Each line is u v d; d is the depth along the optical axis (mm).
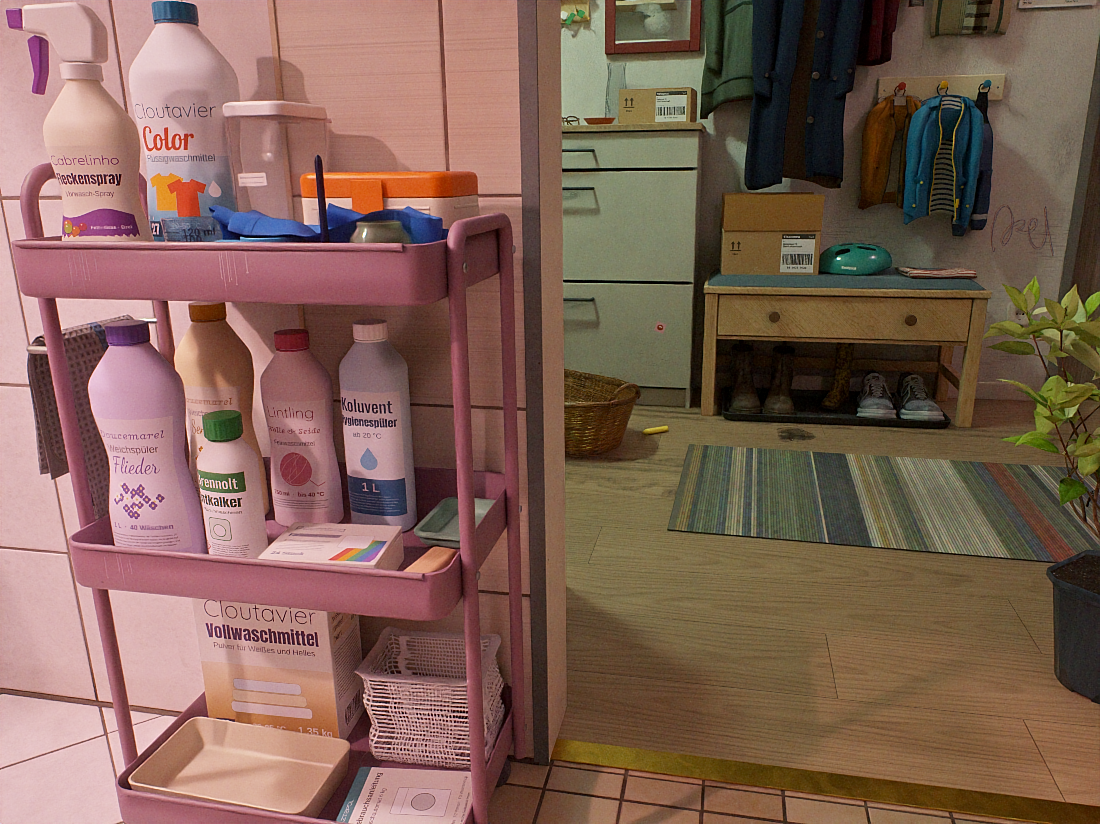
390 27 926
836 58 2564
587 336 2834
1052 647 1425
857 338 2600
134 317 1094
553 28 971
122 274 751
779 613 1543
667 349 2792
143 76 866
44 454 920
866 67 2721
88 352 916
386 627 1094
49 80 1025
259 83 973
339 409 1071
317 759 1032
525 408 1021
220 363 955
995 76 2640
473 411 1035
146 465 861
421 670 1159
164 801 920
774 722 1241
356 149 972
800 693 1309
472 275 814
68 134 767
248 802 973
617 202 2691
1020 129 2682
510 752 1168
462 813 933
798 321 2620
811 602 1580
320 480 977
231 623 1040
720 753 1177
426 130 950
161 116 875
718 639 1460
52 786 1128
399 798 956
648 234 2699
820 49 2554
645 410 2835
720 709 1272
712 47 2710
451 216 826
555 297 1054
